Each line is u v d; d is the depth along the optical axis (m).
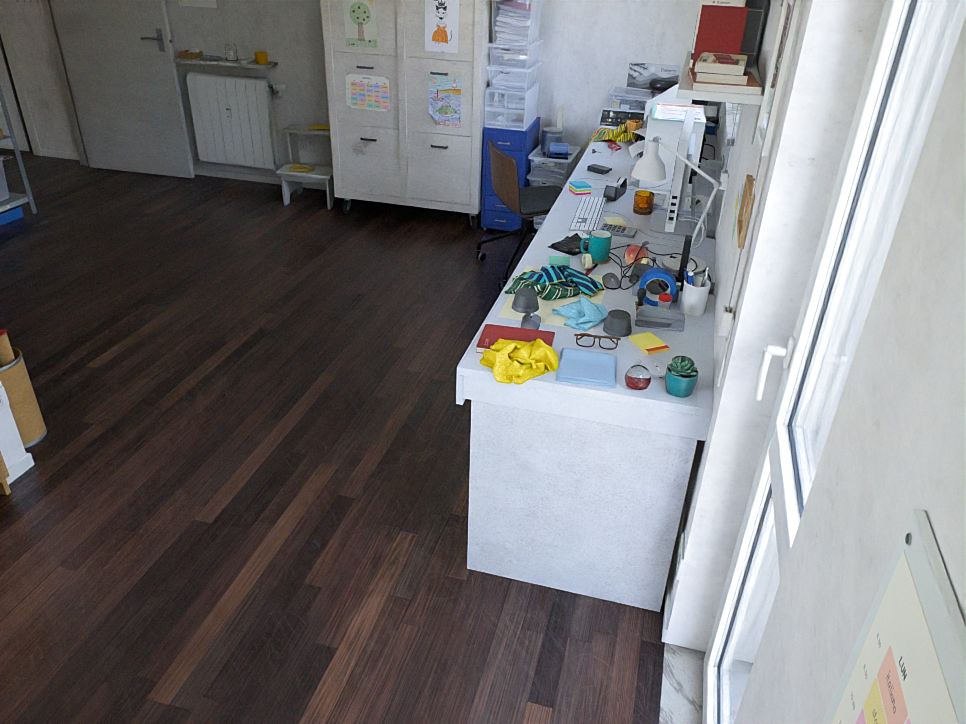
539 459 2.143
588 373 2.034
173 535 2.530
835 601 0.619
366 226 5.087
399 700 2.024
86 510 2.621
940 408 0.468
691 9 4.496
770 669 0.810
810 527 0.740
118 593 2.309
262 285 4.236
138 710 1.975
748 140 2.195
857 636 0.551
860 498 0.598
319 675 2.083
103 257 4.505
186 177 5.857
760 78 2.137
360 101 4.818
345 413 3.178
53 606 2.259
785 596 0.797
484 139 4.769
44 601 2.274
